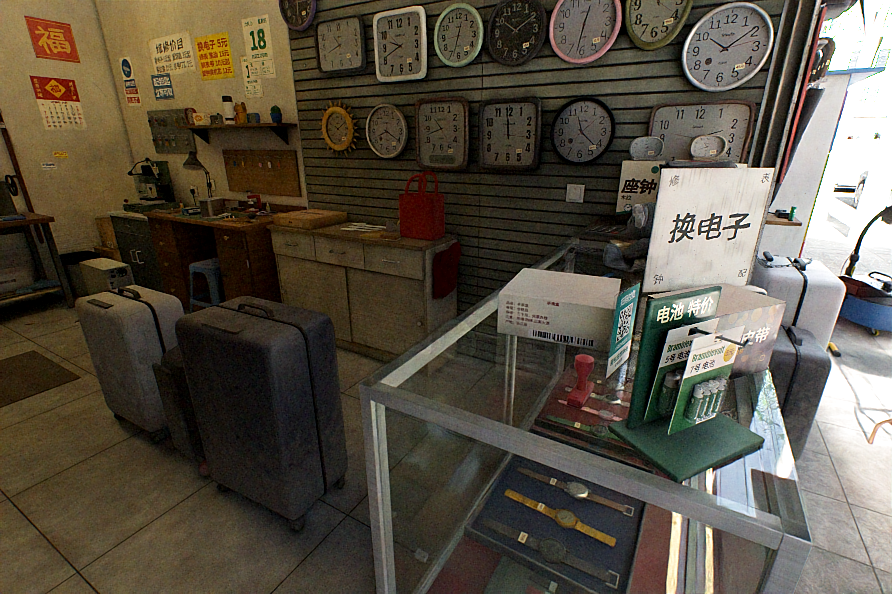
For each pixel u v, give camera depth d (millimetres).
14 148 3448
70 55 3645
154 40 3472
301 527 1507
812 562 1395
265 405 1314
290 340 1303
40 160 3595
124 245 3731
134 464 1815
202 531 1502
